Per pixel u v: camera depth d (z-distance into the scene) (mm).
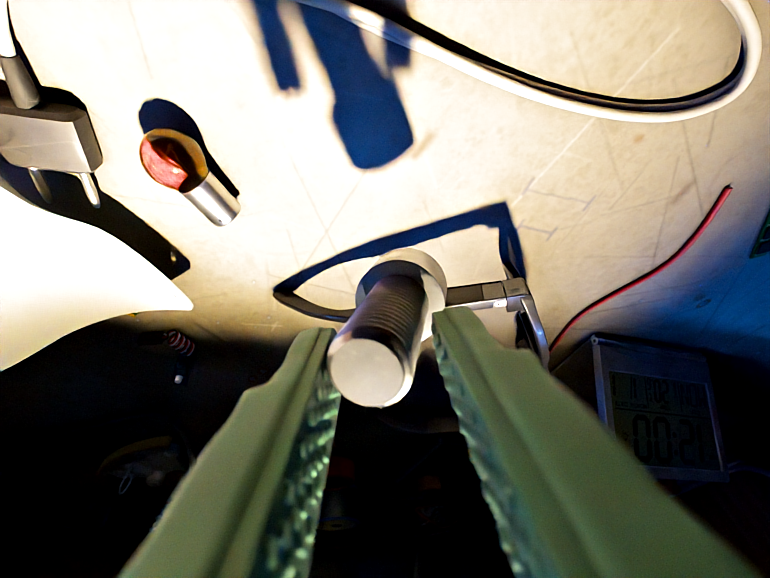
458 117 155
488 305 173
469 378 64
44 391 280
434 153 166
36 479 396
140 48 132
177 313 229
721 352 297
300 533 51
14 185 165
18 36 127
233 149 159
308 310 200
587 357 287
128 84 139
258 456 51
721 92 151
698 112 152
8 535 480
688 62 145
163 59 135
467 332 83
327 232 192
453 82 146
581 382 313
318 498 63
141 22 127
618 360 263
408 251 130
